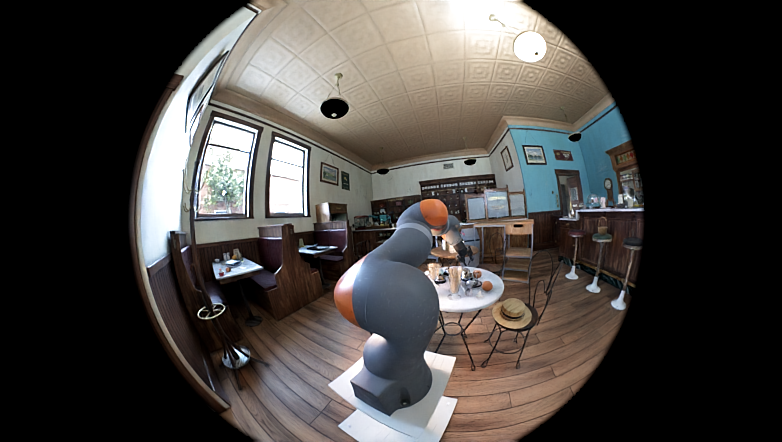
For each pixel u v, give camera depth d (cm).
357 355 90.2
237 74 72.2
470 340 89.1
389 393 18.5
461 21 51.5
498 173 418.4
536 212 249.0
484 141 409.0
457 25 60.5
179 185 53.8
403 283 23.1
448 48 106.9
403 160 604.0
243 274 104.3
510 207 281.9
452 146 475.8
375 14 56.9
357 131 361.2
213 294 75.7
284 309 136.9
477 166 497.9
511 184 335.3
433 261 348.9
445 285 79.2
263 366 52.7
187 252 60.5
